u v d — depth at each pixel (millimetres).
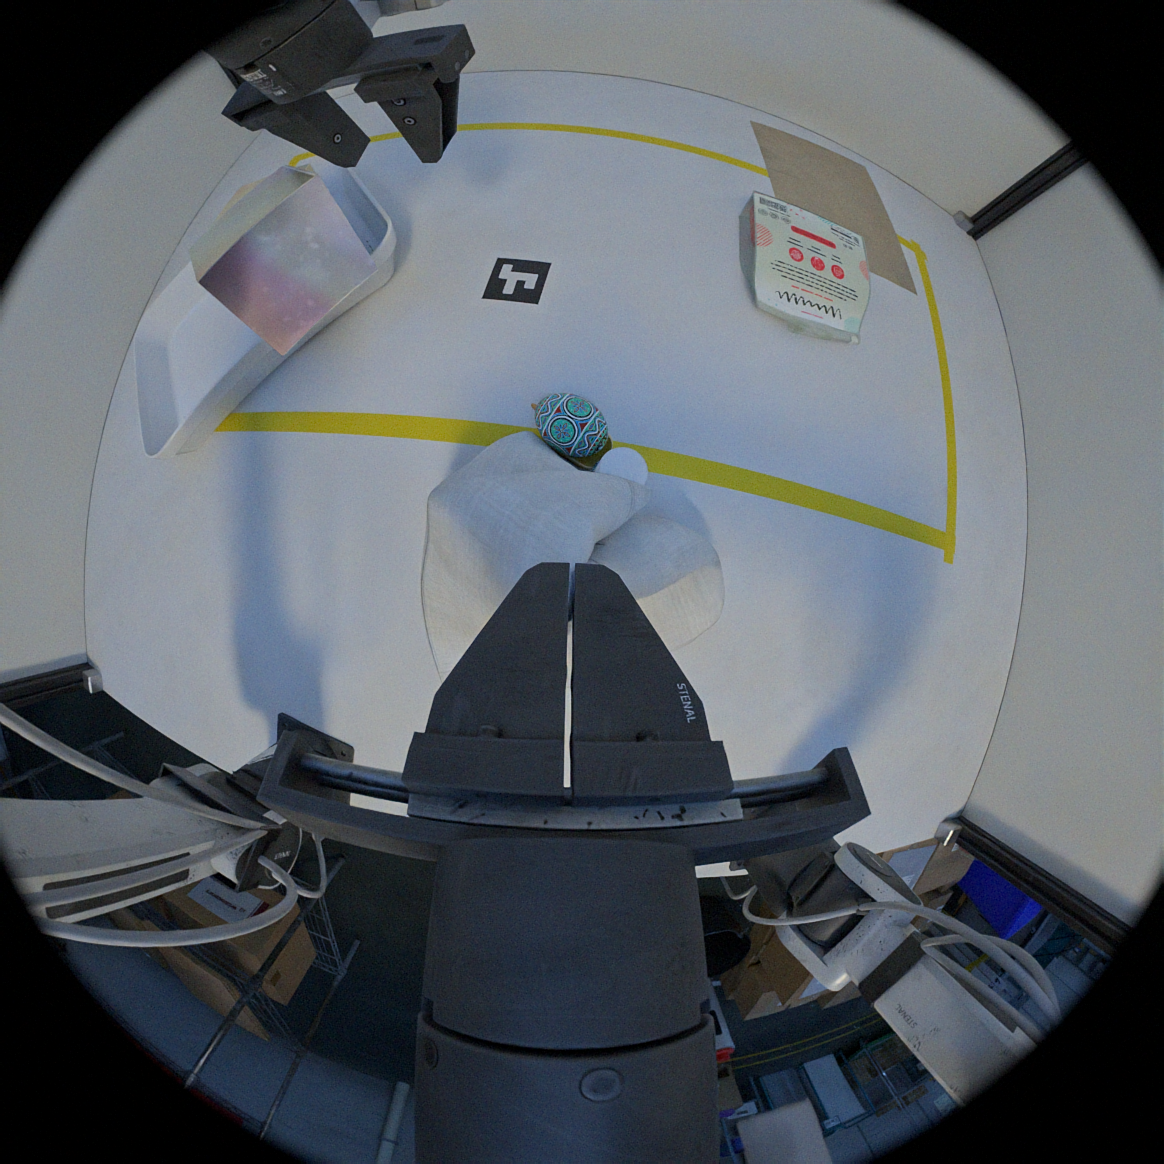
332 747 300
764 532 315
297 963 722
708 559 251
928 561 326
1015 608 339
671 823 74
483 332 297
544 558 155
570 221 295
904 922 145
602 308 301
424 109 92
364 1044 1153
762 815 318
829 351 312
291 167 136
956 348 321
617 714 94
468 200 288
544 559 156
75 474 232
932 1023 67
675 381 307
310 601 299
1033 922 577
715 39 179
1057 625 272
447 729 87
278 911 89
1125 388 133
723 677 318
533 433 289
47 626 199
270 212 126
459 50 59
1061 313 204
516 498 176
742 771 323
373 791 85
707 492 311
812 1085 1058
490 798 73
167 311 238
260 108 57
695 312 305
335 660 302
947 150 194
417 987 1139
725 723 320
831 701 325
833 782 82
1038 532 316
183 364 271
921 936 125
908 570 325
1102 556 206
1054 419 270
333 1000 1126
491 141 283
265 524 293
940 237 315
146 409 231
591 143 290
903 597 326
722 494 312
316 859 1092
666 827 74
